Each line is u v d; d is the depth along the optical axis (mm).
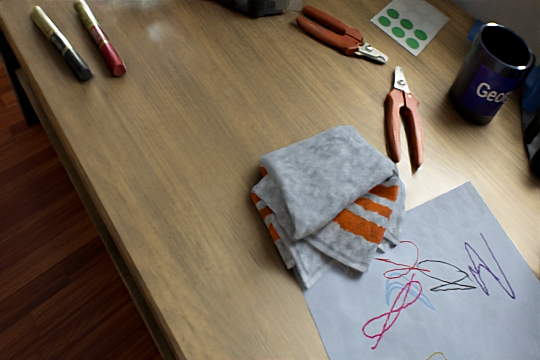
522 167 595
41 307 1115
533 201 565
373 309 445
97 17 615
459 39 739
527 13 722
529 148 612
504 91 578
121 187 473
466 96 608
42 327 1089
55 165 1346
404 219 513
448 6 791
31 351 1056
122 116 526
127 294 1168
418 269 479
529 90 649
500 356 440
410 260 484
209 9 668
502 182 574
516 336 455
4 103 1440
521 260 509
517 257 511
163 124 530
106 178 476
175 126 532
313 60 643
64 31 589
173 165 500
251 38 647
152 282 422
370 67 657
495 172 581
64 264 1184
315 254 457
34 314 1103
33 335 1076
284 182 459
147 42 604
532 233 535
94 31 574
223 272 440
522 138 628
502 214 544
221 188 494
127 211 459
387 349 424
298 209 437
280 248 455
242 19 668
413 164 564
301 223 431
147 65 580
